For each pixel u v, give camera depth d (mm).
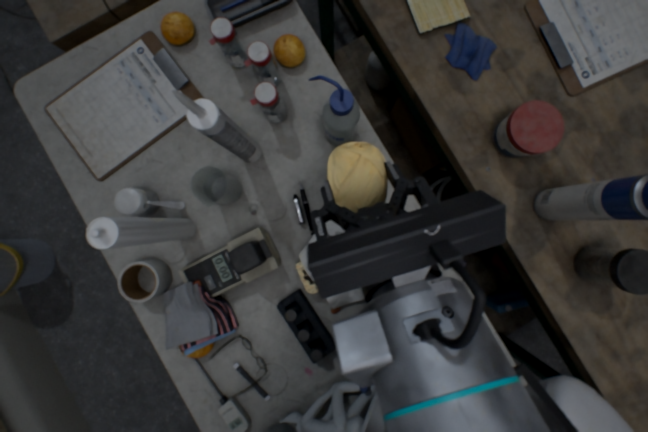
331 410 569
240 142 497
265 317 607
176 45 633
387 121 1152
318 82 629
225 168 621
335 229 556
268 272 611
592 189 432
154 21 635
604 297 549
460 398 150
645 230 555
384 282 221
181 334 565
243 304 609
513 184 559
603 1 570
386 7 574
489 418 143
